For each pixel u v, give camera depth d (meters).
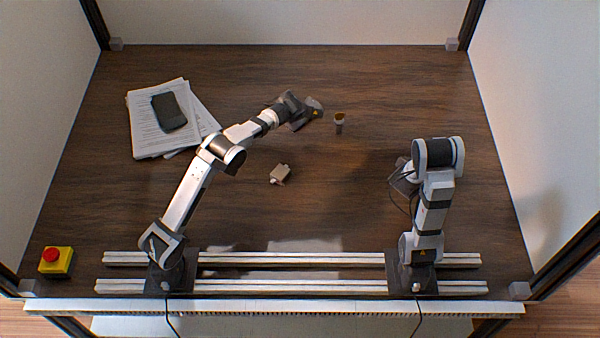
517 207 1.369
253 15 1.714
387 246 1.317
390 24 1.742
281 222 1.364
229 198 1.412
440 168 0.972
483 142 1.533
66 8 1.540
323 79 1.707
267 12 1.703
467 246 1.316
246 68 1.743
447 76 1.712
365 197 1.412
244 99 1.651
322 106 1.629
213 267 1.283
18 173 1.284
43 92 1.406
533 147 1.275
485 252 1.305
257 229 1.351
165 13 1.710
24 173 1.311
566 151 1.115
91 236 1.340
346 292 1.219
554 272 1.091
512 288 1.220
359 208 1.390
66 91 1.542
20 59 1.291
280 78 1.711
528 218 1.302
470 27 1.712
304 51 1.796
